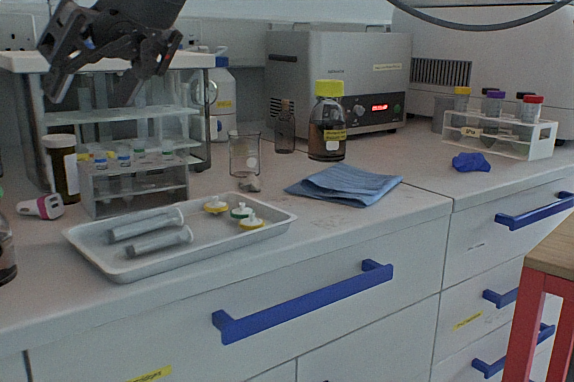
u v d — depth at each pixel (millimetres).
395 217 651
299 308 569
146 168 624
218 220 613
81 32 451
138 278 464
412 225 678
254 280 570
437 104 1172
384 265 656
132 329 490
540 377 1215
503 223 856
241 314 572
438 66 1244
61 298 433
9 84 949
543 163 934
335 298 603
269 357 619
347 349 712
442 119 1172
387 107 1120
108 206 647
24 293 440
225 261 510
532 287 703
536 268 693
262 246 548
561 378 1051
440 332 860
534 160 956
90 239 548
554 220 1023
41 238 555
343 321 689
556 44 1014
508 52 1096
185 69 752
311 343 660
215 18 1108
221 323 528
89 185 592
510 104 1114
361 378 752
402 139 1119
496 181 812
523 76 1079
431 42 1248
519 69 1083
